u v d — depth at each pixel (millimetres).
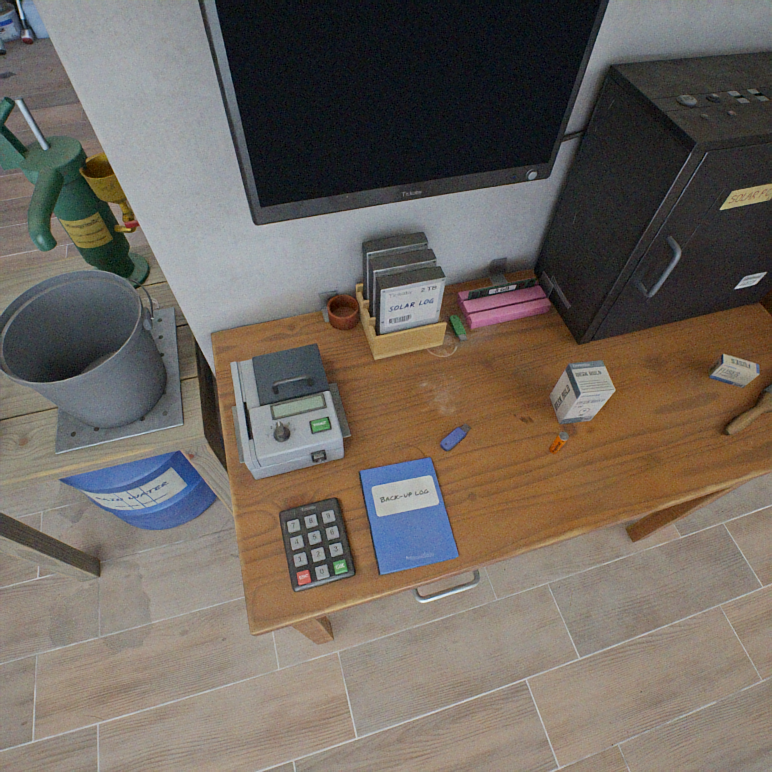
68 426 848
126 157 564
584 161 713
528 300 881
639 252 665
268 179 559
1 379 901
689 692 1203
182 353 943
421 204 749
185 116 545
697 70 618
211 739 1128
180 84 516
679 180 567
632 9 583
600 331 824
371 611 1291
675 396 803
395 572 643
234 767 1101
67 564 1170
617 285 719
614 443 753
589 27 513
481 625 1280
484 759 1123
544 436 757
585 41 525
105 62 479
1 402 874
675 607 1313
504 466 728
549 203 824
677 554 1390
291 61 461
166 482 1169
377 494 689
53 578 1308
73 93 2651
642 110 585
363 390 792
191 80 516
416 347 829
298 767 1105
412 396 789
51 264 1063
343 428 751
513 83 544
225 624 1263
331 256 786
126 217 897
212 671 1205
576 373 706
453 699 1187
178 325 981
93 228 895
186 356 940
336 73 483
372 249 741
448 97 537
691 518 1448
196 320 818
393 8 447
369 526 667
